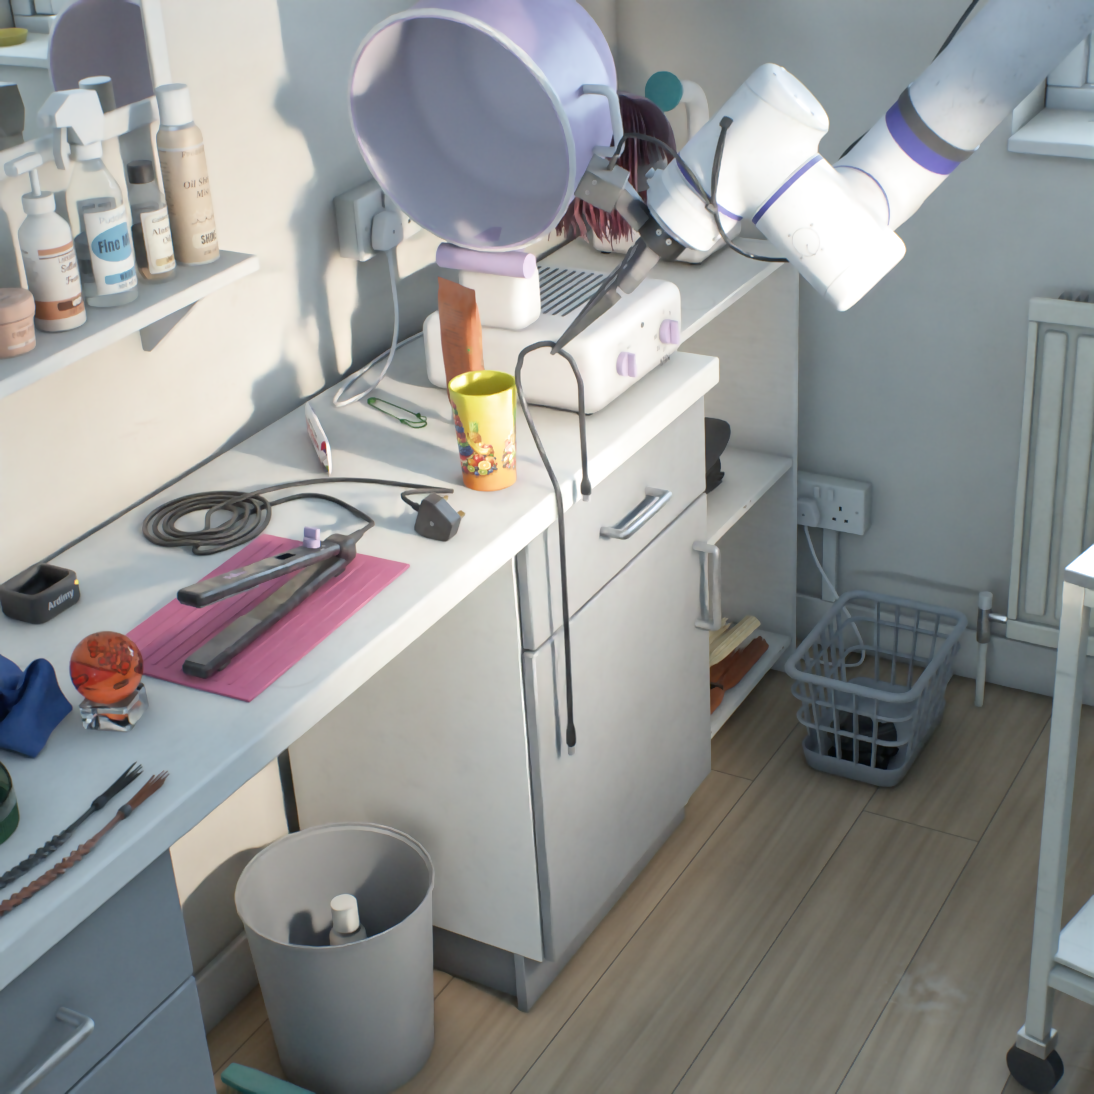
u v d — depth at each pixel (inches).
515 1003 99.25
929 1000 97.55
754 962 101.07
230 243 88.56
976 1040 94.68
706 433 113.48
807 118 73.45
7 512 78.86
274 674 70.53
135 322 76.23
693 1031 96.51
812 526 124.53
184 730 67.62
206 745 66.63
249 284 90.43
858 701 123.75
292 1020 91.11
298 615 74.58
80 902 59.90
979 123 75.00
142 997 65.19
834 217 73.96
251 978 101.11
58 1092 62.08
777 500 121.89
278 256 92.04
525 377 91.38
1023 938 101.53
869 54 110.68
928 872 107.20
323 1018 90.20
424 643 90.32
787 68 113.77
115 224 75.76
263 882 94.76
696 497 100.58
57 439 80.69
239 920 100.00
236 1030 98.65
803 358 122.12
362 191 95.84
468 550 79.20
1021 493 113.96
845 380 121.21
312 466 88.01
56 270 73.65
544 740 89.67
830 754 117.07
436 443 89.58
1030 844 108.99
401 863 95.93
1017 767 116.09
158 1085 67.03
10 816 62.10
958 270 113.77
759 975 100.10
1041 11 71.21
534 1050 95.94
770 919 104.26
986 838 109.76
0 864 60.90
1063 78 112.03
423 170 91.51
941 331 116.15
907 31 108.87
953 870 107.23
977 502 120.12
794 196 74.08
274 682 70.30
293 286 93.59
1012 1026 95.44
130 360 83.88
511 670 88.07
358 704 94.76
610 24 117.74
